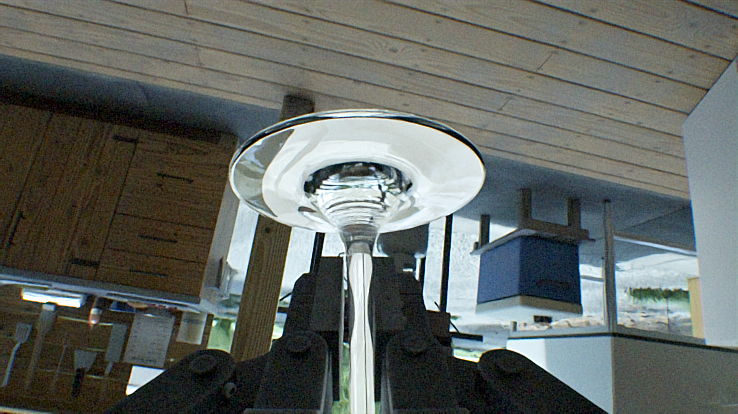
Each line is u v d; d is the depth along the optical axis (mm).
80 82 1985
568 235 2385
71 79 1969
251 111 2058
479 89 1681
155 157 2115
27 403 2215
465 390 88
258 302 1629
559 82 1577
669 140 1837
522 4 1266
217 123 2214
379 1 1327
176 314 2487
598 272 4122
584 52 1416
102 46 1711
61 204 1967
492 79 1613
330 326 100
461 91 1708
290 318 109
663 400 2192
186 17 1499
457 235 3555
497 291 2569
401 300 117
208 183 2132
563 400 80
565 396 81
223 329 23081
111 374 2334
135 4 1459
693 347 2321
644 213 2624
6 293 2338
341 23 1444
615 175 2208
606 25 1296
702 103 1526
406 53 1538
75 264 1909
